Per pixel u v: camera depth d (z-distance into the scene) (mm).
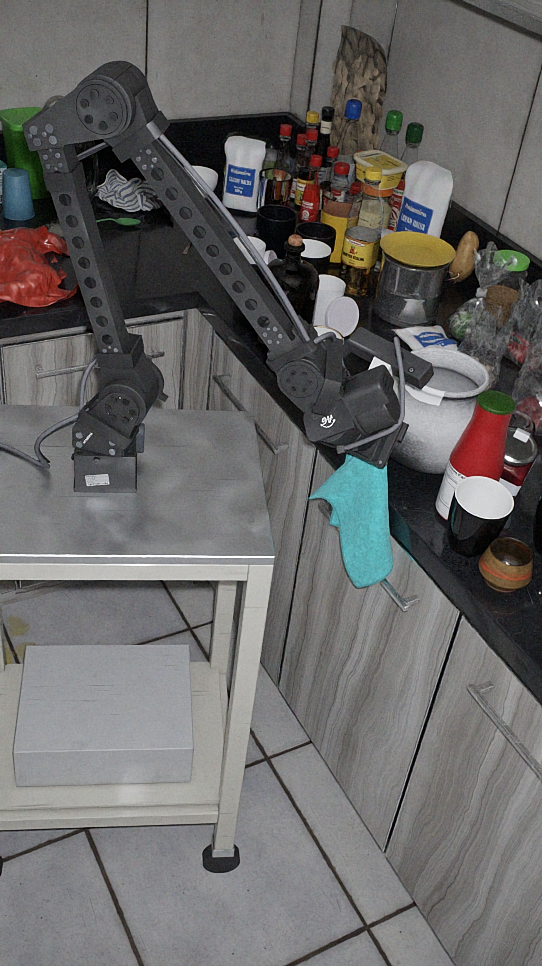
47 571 1317
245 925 1781
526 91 1920
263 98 2493
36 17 2124
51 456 1462
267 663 2134
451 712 1512
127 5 2198
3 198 2125
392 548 1560
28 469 1433
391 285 1904
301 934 1779
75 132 1095
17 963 1688
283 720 2149
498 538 1374
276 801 1988
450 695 1504
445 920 1677
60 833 1885
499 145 2019
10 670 1903
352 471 1478
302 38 2418
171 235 2161
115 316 1268
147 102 1104
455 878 1615
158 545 1334
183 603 2395
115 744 1675
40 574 1319
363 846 1930
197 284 1994
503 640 1318
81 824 1700
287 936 1773
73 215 1184
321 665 1892
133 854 1866
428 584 1490
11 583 2241
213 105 2440
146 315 1950
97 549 1316
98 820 1697
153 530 1357
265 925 1785
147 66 2302
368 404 1240
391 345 1318
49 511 1366
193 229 1183
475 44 2016
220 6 2299
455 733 1516
